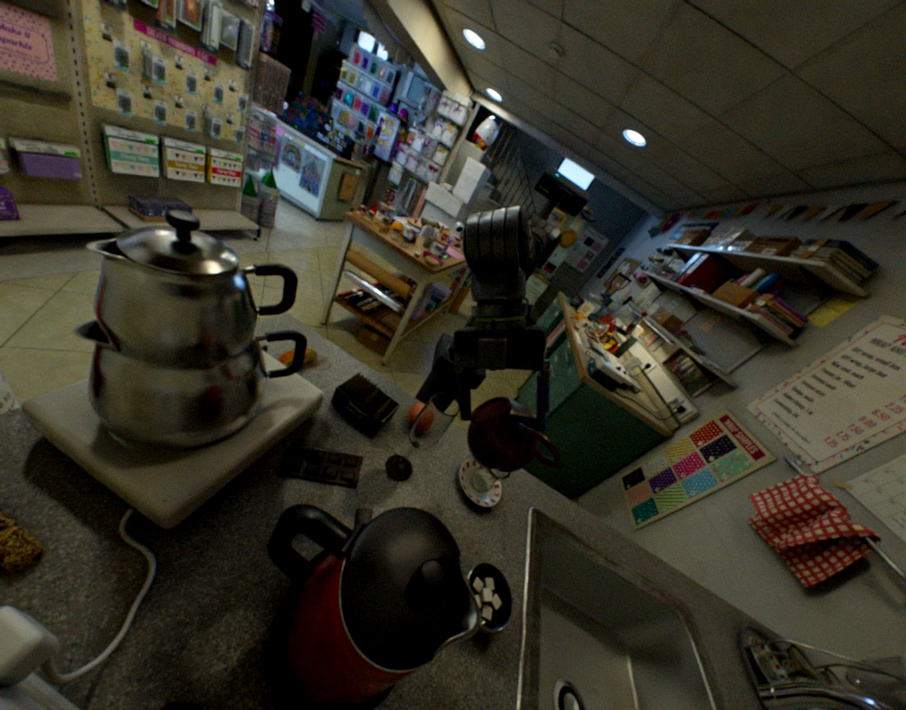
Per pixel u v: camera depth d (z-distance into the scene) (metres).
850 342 1.011
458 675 0.349
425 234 2.143
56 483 0.298
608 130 2.540
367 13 2.112
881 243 1.092
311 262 2.758
